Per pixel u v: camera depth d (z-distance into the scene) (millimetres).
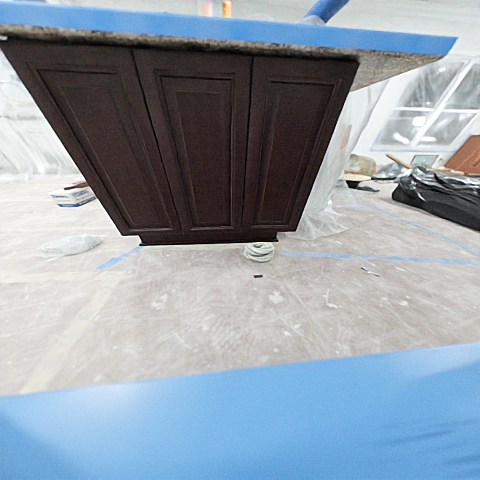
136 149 592
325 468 200
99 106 498
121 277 734
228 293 668
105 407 242
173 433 221
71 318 563
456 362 300
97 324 547
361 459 206
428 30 2277
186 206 770
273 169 678
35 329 529
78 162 599
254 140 594
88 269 775
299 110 544
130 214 776
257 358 469
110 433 220
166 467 198
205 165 645
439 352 314
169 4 1968
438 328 555
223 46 423
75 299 630
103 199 709
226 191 738
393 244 1017
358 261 864
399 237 1095
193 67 454
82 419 231
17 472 194
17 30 377
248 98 510
